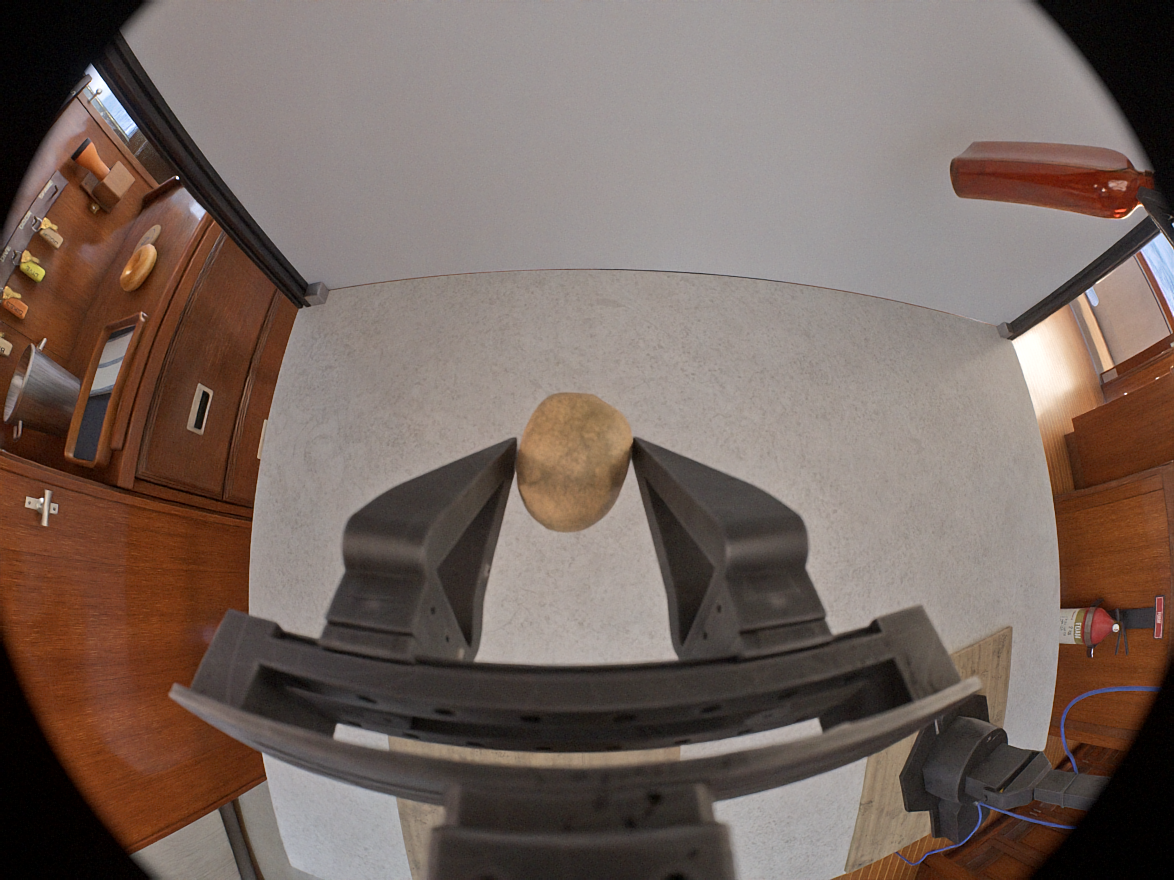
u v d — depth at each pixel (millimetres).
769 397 492
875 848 282
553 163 365
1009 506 450
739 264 521
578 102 293
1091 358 1558
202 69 149
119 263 431
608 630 408
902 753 334
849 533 441
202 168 248
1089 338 1632
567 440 119
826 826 316
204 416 488
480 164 358
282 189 330
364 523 71
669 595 108
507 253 505
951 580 418
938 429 487
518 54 239
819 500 453
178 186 495
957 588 414
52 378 267
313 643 59
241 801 487
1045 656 361
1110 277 1456
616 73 262
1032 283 411
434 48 221
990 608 401
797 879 286
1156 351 887
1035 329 1557
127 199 429
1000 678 352
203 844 325
